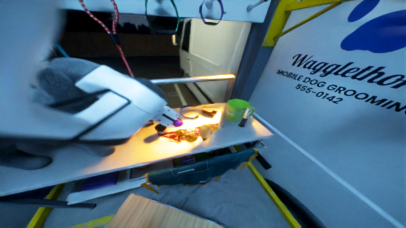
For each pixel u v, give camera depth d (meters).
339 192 0.597
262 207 0.935
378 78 0.433
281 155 0.889
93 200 0.943
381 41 0.418
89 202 0.932
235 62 1.190
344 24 0.494
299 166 0.771
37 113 0.093
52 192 0.938
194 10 0.444
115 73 0.229
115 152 0.531
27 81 0.066
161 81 0.692
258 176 1.092
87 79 0.207
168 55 10.461
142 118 0.215
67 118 0.129
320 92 0.592
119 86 0.200
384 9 0.407
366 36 0.446
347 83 0.505
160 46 9.829
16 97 0.067
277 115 0.854
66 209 0.891
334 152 0.588
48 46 0.061
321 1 0.387
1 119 0.071
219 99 1.716
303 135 0.712
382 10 0.410
